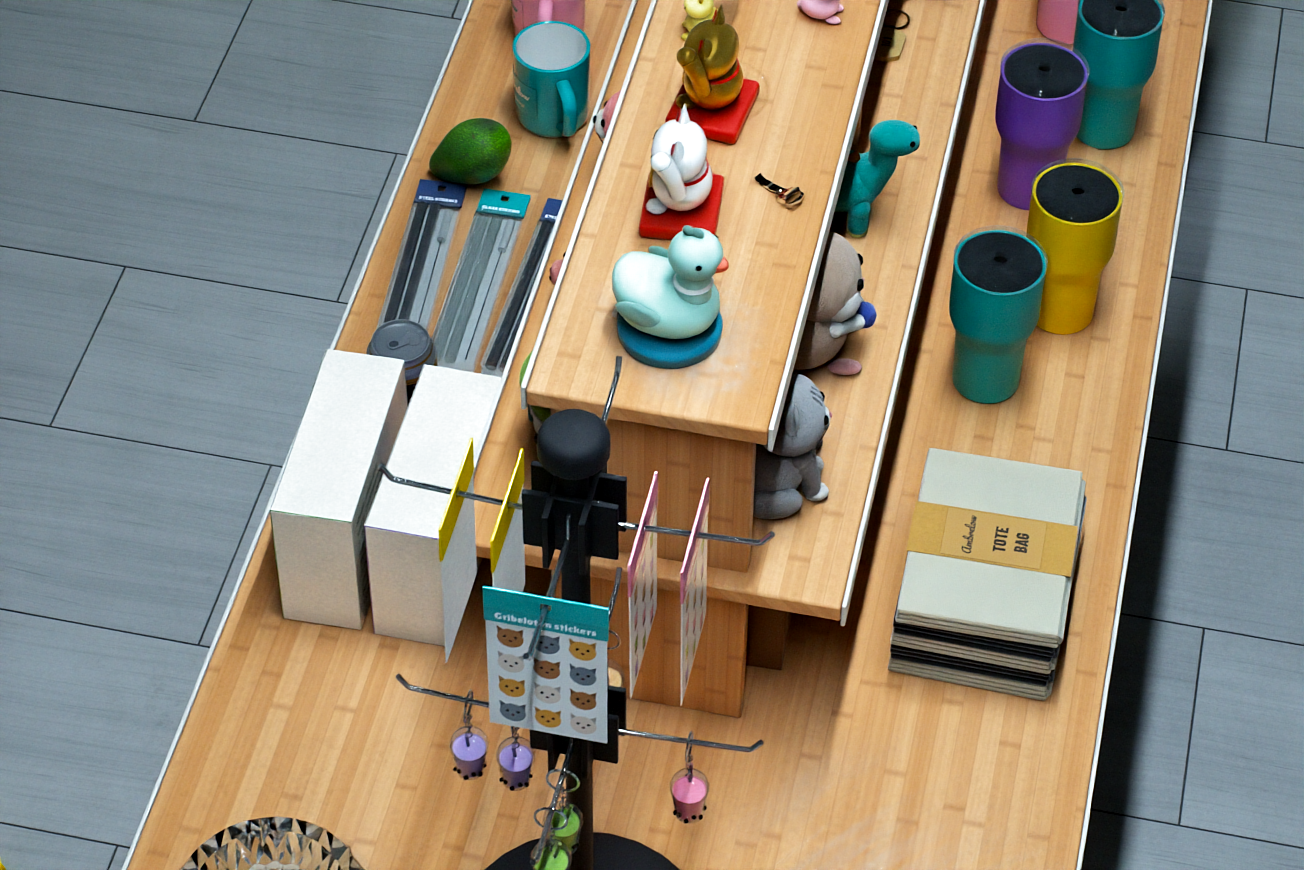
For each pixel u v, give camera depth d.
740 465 2.550
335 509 2.756
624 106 2.742
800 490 2.710
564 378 2.521
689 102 2.714
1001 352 2.996
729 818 2.720
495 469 2.723
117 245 4.341
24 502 4.021
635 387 2.515
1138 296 3.157
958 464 2.879
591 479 2.219
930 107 3.046
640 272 2.514
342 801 2.729
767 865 2.688
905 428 3.033
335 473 2.785
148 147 4.476
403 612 2.821
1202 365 4.205
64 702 3.805
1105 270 3.182
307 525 2.761
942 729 2.788
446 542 2.235
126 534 3.986
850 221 2.909
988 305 2.942
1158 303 3.151
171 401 4.143
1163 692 3.831
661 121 2.730
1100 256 3.034
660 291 2.504
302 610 2.851
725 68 2.673
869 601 2.886
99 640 3.870
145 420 4.119
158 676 3.833
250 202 4.402
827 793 2.739
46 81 4.570
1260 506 4.037
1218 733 3.790
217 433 4.105
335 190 4.420
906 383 3.073
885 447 2.769
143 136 4.492
